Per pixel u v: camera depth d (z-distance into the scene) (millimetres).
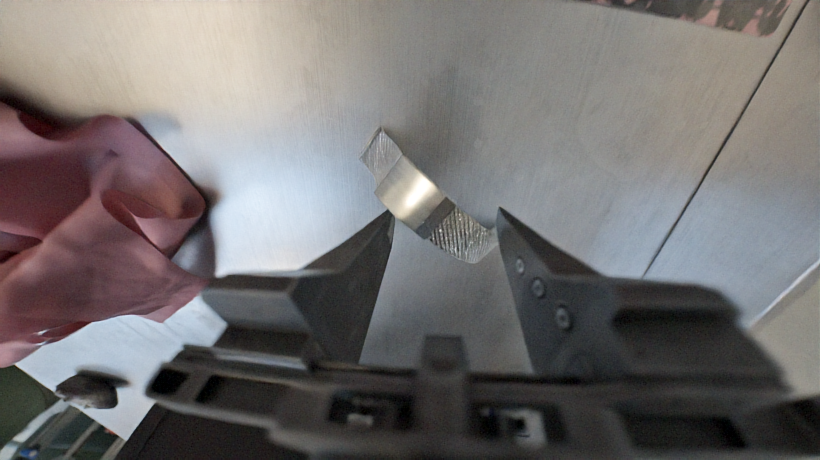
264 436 283
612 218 184
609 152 156
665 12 117
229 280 57
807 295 172
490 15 115
